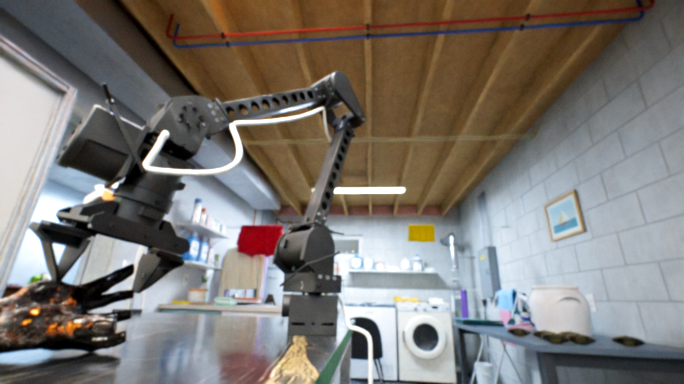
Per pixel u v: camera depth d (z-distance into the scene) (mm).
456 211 5137
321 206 602
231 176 3161
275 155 3508
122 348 336
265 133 3046
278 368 258
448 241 4657
